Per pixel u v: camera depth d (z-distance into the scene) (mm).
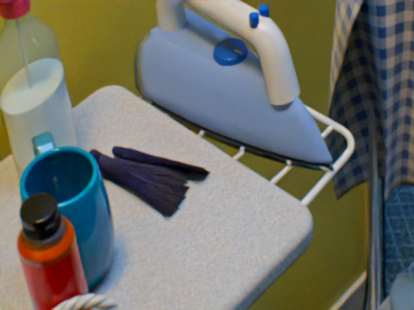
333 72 1390
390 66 1420
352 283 1950
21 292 960
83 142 1130
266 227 990
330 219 1807
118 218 1026
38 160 938
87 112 1172
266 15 1052
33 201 826
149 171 1055
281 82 1052
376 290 1710
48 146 959
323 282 1859
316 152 1063
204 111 1128
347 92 1495
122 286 952
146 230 1007
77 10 1200
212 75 1111
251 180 1046
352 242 1898
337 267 1883
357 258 1934
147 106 1167
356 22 1430
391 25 1393
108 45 1257
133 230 1010
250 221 999
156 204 1025
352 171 1575
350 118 1522
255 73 1089
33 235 814
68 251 825
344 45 1331
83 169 955
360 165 1574
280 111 1069
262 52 1047
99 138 1132
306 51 1591
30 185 938
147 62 1173
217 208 1020
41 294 835
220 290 933
